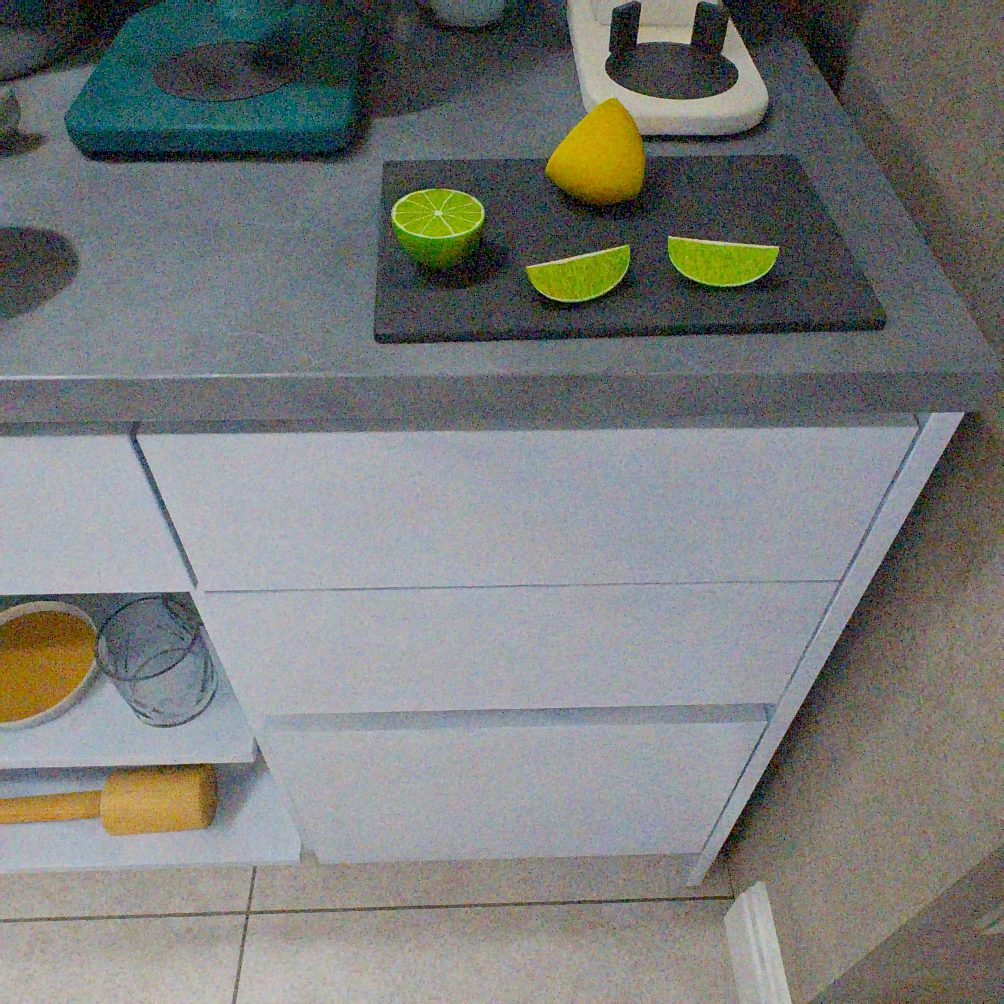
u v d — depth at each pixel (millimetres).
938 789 605
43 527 536
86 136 533
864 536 579
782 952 928
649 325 439
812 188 529
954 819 585
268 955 1049
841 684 765
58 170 540
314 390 427
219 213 512
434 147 569
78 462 494
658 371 427
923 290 476
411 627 635
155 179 536
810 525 562
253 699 707
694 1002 1025
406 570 583
